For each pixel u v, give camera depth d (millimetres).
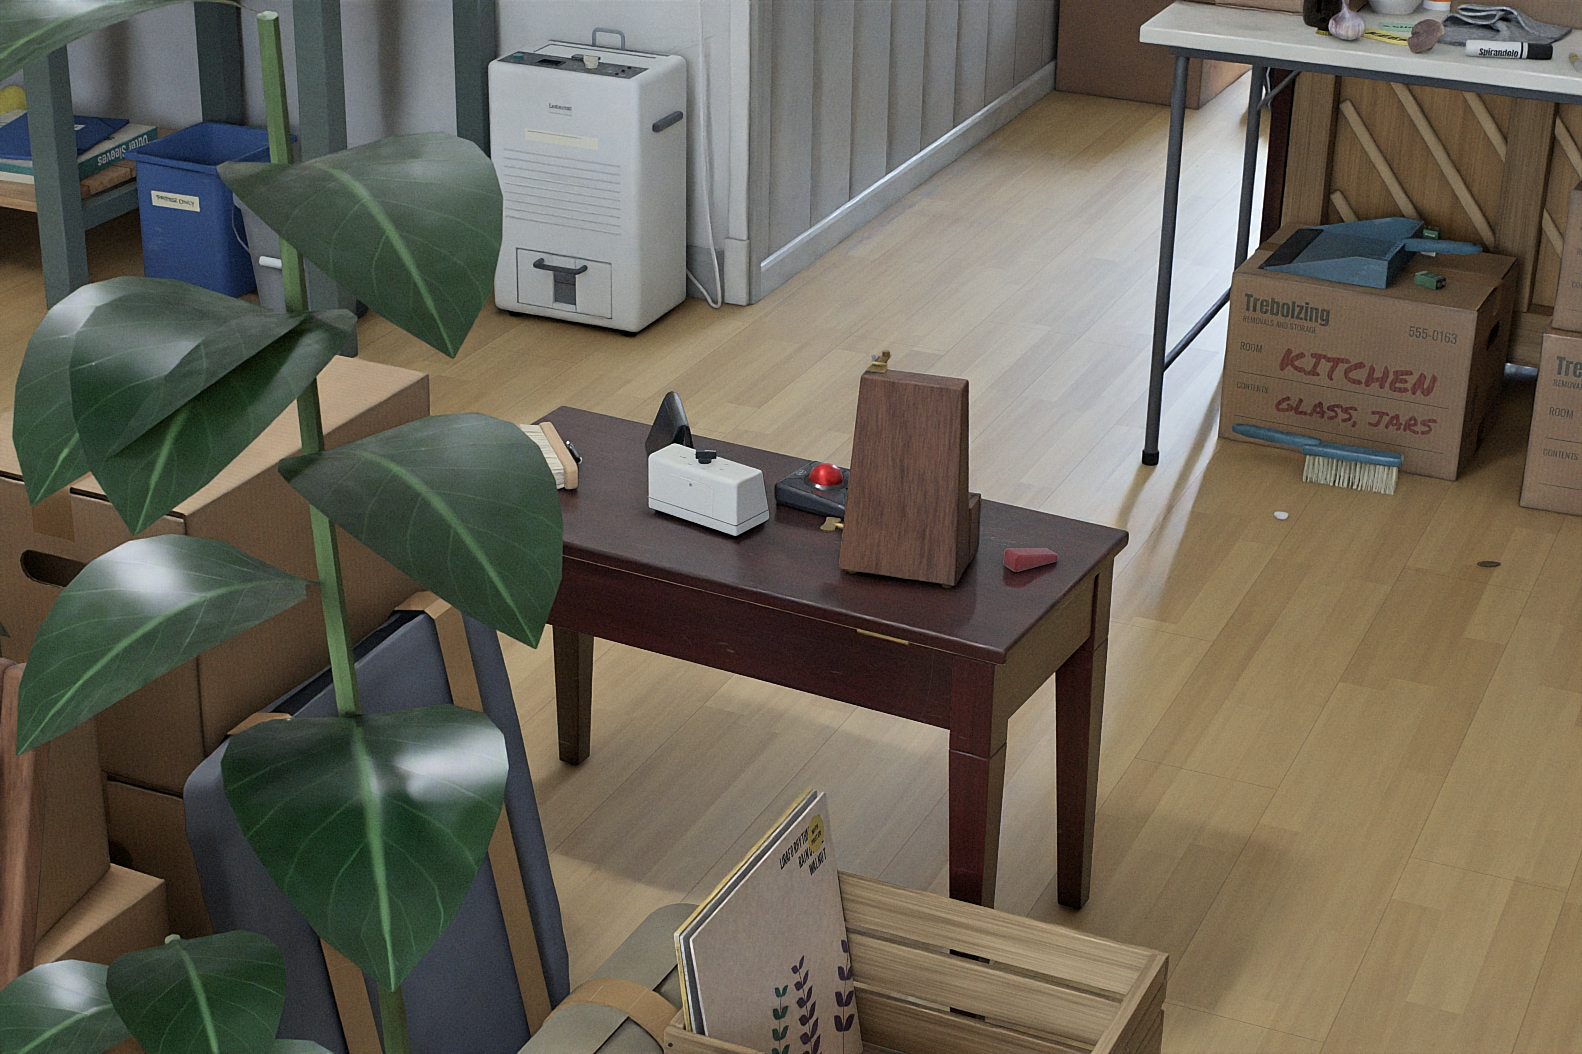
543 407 4685
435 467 1486
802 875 2782
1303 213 4847
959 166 6045
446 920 1469
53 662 1517
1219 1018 3041
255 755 1527
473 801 1511
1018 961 2810
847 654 2883
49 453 1376
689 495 3036
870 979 2900
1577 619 3992
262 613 1497
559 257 4990
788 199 5273
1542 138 4623
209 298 1464
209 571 1560
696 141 5102
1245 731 3658
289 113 5461
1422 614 3998
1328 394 4494
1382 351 4425
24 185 5131
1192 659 3851
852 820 3425
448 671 2795
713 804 3455
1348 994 3089
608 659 3819
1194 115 6463
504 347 4950
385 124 5376
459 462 1490
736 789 3491
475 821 1501
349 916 1466
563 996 3008
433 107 5315
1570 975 3133
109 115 5651
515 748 2924
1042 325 5107
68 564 2579
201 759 2556
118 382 1381
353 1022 2641
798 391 4775
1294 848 3381
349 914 1466
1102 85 6587
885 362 2899
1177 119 4254
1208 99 6563
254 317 1444
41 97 4901
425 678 2766
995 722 2833
